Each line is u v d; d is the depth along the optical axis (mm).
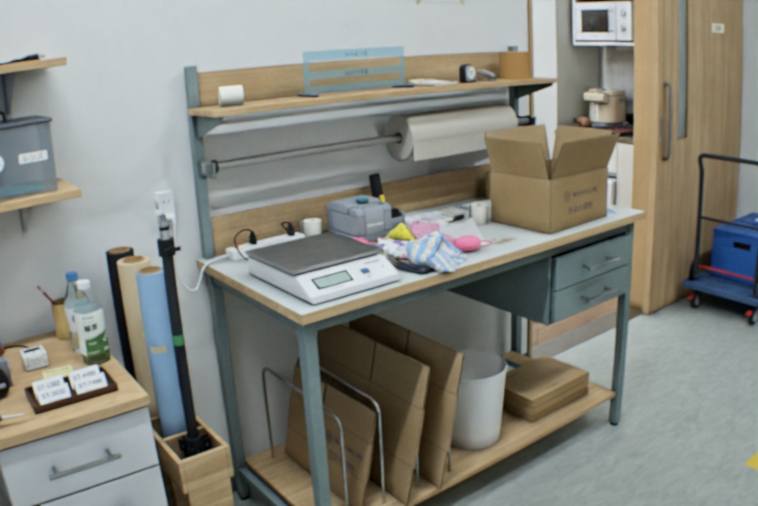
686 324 3605
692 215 3841
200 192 2081
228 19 2073
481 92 2748
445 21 2571
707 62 3664
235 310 2293
